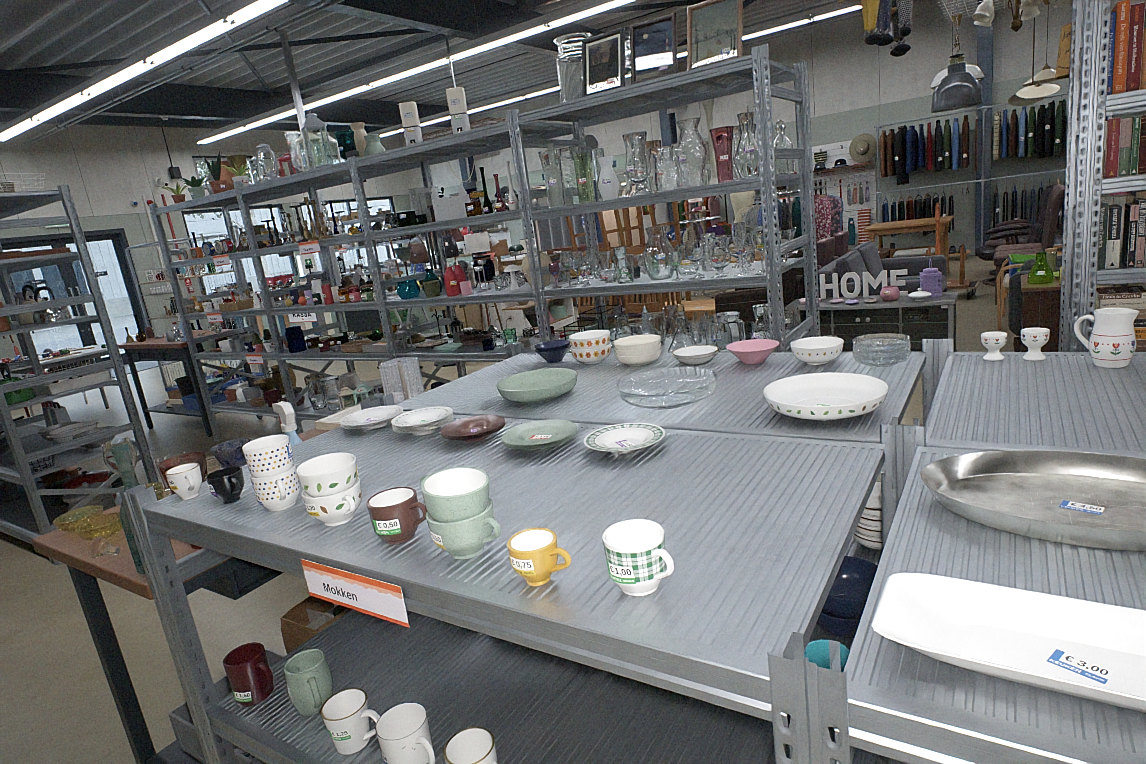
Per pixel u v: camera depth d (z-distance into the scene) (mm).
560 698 1237
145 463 3942
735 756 1057
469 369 7075
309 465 1053
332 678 1315
